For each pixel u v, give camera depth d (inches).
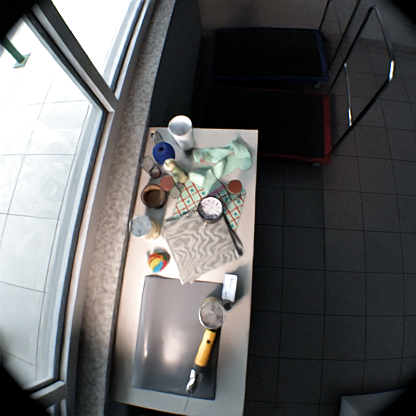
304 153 65.76
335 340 58.06
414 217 64.62
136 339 31.68
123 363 30.88
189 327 31.55
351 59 81.71
